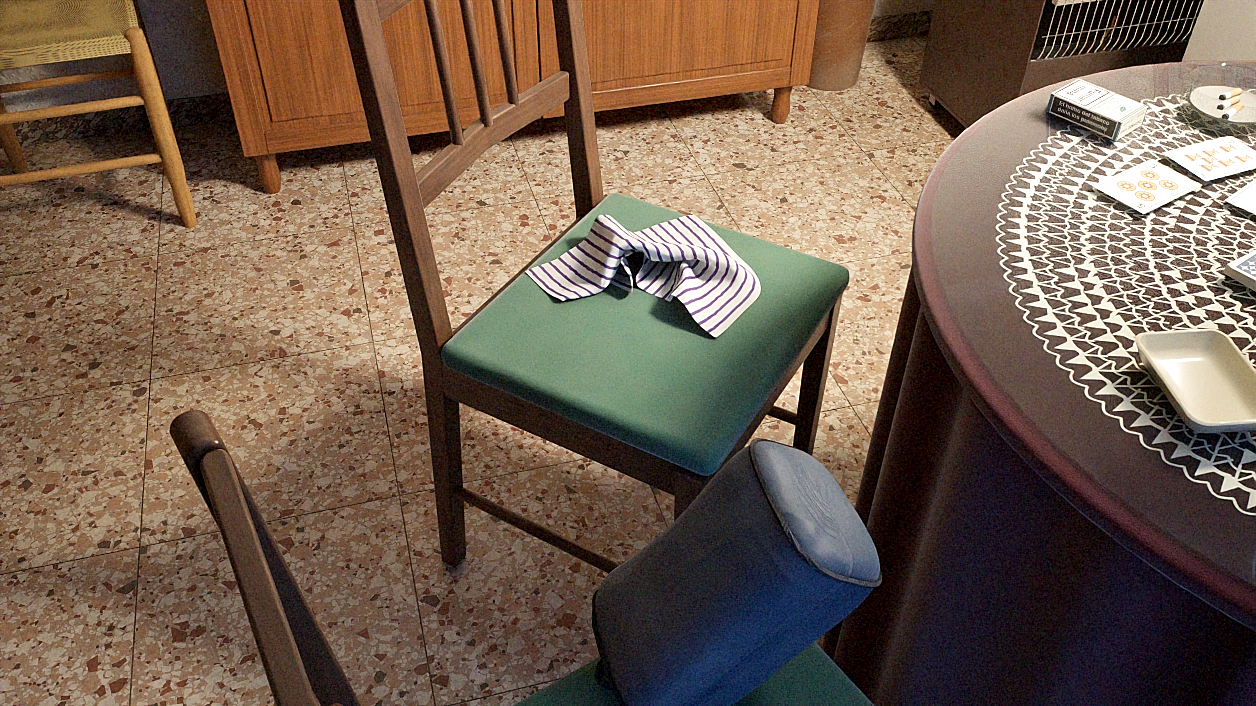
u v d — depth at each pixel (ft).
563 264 4.837
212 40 8.467
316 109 7.600
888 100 9.238
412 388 6.497
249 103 7.435
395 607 5.318
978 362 3.016
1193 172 3.728
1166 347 2.981
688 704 2.943
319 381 6.536
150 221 7.788
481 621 5.261
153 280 7.269
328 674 2.445
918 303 3.685
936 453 3.576
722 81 8.341
